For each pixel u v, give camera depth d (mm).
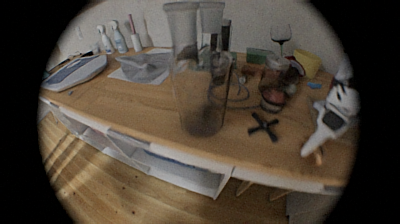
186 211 819
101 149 1094
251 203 833
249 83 391
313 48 451
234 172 318
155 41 696
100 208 789
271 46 529
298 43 468
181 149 254
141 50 686
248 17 472
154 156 733
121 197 870
